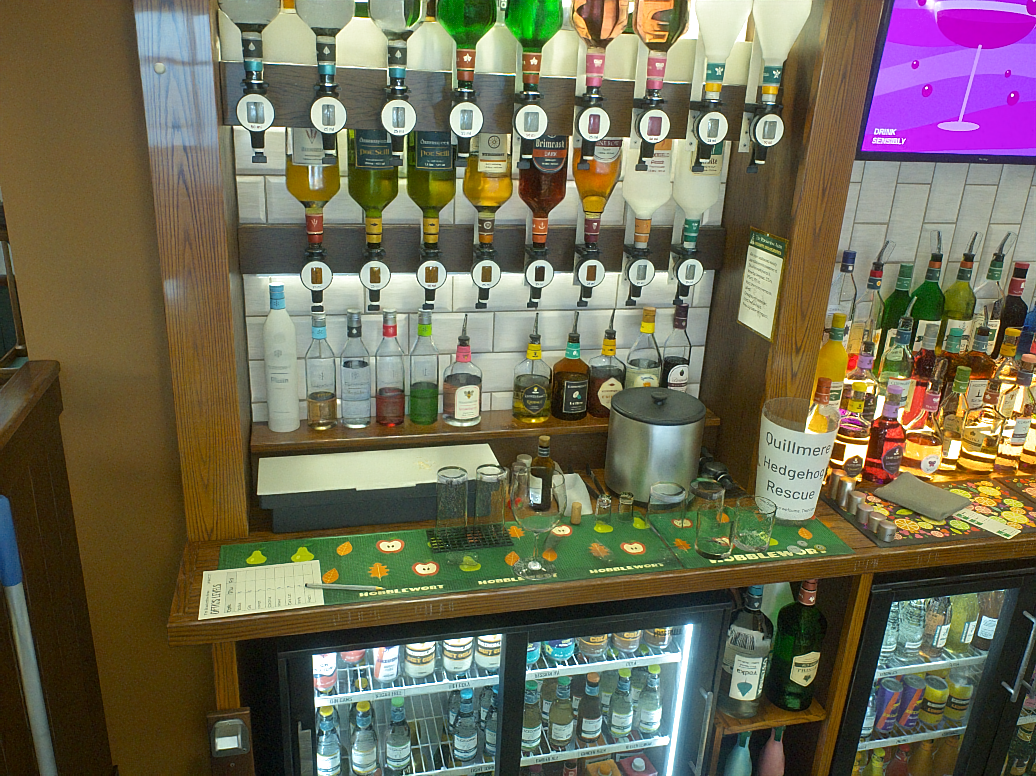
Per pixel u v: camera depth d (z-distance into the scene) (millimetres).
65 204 1755
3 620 1514
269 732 2328
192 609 1475
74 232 1778
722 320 2076
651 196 1825
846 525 1863
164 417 1960
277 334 1816
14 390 1678
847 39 1630
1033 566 1920
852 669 1902
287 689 1558
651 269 1920
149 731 2246
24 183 1724
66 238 1778
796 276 1787
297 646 1541
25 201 1736
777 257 1809
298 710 1627
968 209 2205
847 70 1653
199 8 1358
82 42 1662
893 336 2186
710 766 1903
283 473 1753
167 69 1377
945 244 2226
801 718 1912
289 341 1835
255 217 1797
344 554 1657
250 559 1625
